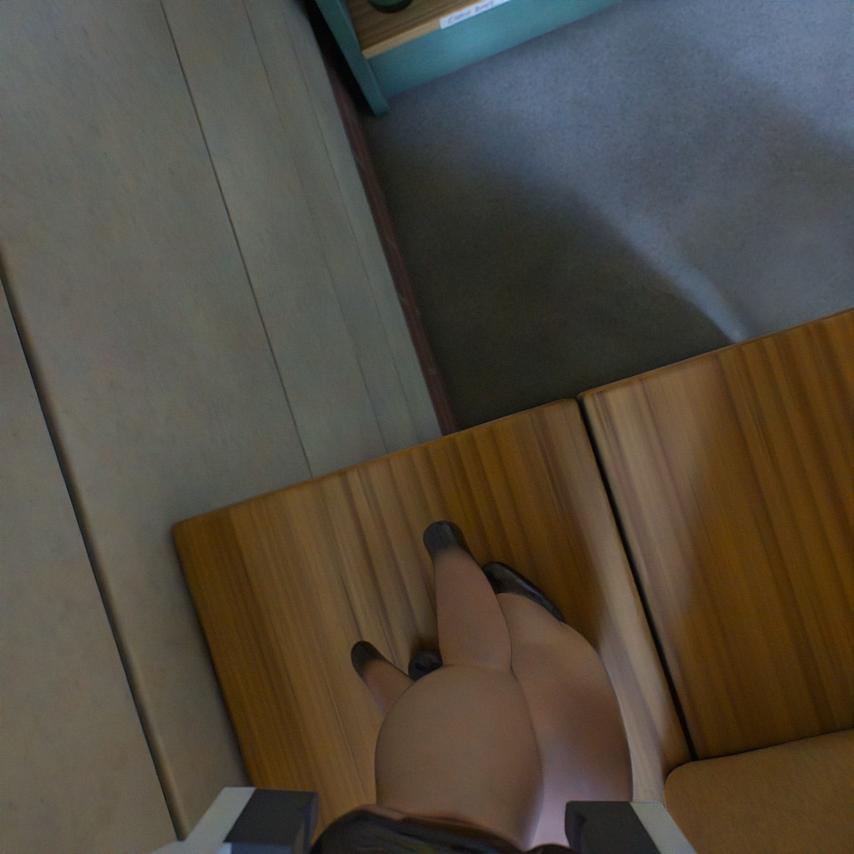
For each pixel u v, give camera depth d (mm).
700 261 1012
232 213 350
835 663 170
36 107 205
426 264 1080
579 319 1045
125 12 294
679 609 175
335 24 817
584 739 120
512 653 143
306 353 400
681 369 173
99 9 270
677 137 1009
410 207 1080
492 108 1051
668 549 175
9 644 136
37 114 205
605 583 178
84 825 140
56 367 177
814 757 160
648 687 178
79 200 212
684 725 186
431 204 1074
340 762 193
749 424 170
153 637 181
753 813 150
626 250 1029
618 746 128
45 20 226
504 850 79
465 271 1070
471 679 117
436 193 1072
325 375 425
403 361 750
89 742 148
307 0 908
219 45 424
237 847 76
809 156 981
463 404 1081
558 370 1054
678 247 1016
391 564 187
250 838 77
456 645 131
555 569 180
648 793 179
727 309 1009
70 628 153
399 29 874
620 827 83
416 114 1071
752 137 992
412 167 1076
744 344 171
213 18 430
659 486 175
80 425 179
